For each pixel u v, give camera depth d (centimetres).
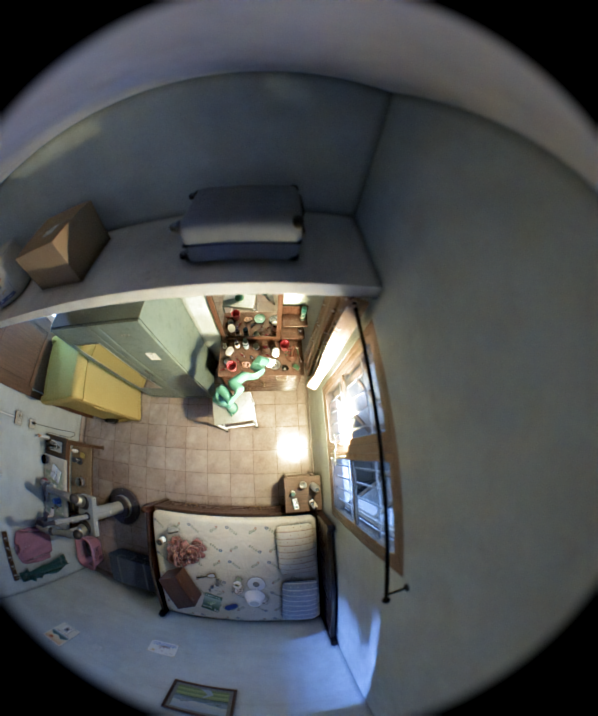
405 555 57.5
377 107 51.1
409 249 66.0
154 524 166.8
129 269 81.5
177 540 159.3
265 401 290.0
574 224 11.4
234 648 83.1
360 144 70.6
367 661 43.6
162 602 119.9
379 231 85.4
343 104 52.1
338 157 78.3
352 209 107.5
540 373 24.4
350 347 132.3
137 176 70.9
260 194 75.1
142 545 184.7
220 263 85.6
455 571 32.5
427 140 40.1
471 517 35.3
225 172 82.4
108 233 94.1
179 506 198.2
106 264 82.6
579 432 14.2
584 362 14.7
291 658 74.5
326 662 66.5
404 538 61.4
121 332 114.9
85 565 124.9
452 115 25.7
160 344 135.9
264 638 103.6
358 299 96.0
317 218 106.7
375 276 91.0
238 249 79.2
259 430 273.5
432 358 59.4
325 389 197.6
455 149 31.9
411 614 39.3
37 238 52.3
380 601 62.1
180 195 89.2
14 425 105.6
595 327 12.0
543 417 22.8
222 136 64.2
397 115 47.3
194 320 202.4
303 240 96.5
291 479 204.0
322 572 161.8
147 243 89.7
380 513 85.8
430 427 58.9
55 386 138.4
